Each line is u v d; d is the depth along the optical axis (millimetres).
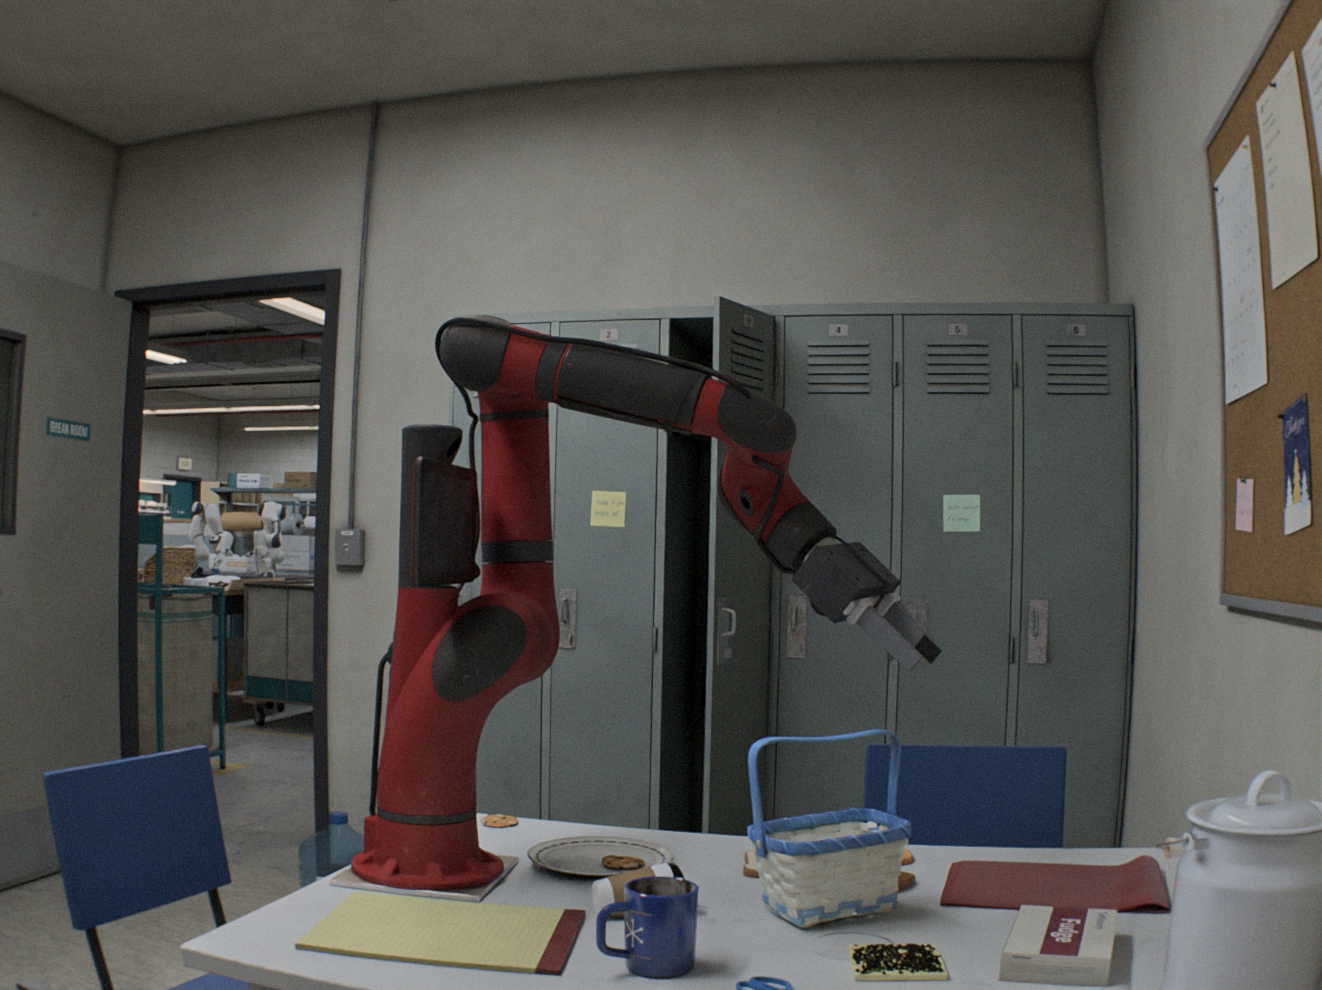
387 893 1418
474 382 1543
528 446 1690
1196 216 1957
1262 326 1505
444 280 3652
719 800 2690
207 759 1842
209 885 1774
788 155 3395
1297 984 898
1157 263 2376
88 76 3311
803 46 3258
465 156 3655
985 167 3248
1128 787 2627
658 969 1154
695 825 3373
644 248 3493
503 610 1508
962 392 2802
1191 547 2066
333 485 3719
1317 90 1155
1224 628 1779
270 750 6156
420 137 3699
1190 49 1865
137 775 1677
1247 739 1583
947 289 3265
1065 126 3192
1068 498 2728
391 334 3690
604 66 3456
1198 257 1964
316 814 3680
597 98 3552
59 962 2672
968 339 2803
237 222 3865
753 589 2821
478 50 3326
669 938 1155
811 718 2861
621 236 3512
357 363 3690
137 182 3996
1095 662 2694
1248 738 1577
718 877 1555
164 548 7206
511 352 1510
